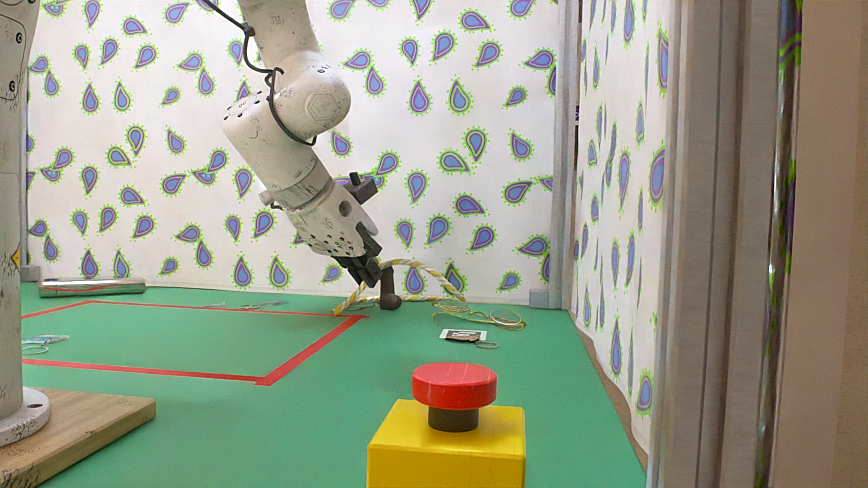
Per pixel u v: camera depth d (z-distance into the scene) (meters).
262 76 1.073
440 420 0.295
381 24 1.051
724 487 0.213
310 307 0.953
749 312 0.209
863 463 1.401
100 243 1.135
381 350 0.690
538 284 1.036
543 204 1.029
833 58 1.309
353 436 0.433
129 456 0.383
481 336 0.778
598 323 0.673
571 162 0.985
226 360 0.625
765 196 0.206
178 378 0.556
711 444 0.219
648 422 0.414
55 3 1.115
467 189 1.047
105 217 1.130
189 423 0.446
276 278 1.089
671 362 0.215
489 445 0.279
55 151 1.129
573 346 0.735
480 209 1.049
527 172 1.029
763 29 0.204
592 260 0.788
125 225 1.122
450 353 0.685
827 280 1.335
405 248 1.065
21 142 1.124
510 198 1.038
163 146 1.111
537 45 1.016
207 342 0.700
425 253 1.058
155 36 1.099
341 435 0.434
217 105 1.093
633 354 0.501
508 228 1.041
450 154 1.044
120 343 0.679
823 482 1.357
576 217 0.971
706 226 0.209
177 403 0.488
